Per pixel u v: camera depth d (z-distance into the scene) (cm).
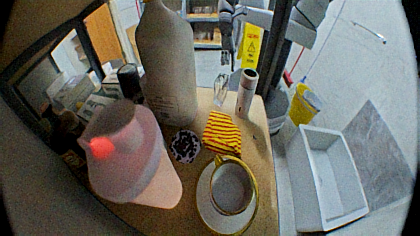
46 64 39.3
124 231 17.5
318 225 32.0
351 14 36.5
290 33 39.6
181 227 18.7
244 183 20.1
